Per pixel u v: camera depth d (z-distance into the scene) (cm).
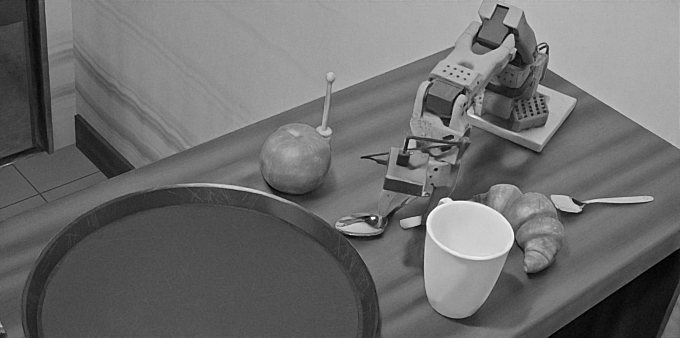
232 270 112.3
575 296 116.4
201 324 105.5
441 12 170.9
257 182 125.6
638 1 141.6
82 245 112.6
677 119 143.0
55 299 105.8
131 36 254.9
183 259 112.7
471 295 107.6
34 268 106.6
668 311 150.5
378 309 107.7
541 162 136.0
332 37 194.9
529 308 113.8
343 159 131.4
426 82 112.0
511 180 132.1
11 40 271.1
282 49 208.4
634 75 146.0
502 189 122.5
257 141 132.2
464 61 116.2
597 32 148.4
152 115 260.2
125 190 121.5
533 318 112.6
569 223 126.5
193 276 110.8
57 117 291.1
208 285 110.0
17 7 267.2
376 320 106.4
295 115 137.8
